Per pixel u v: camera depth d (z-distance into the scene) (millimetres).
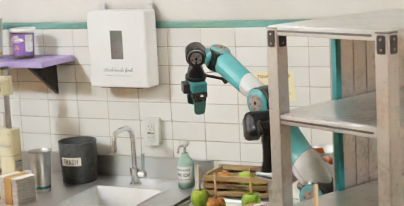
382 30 2231
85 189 4005
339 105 2601
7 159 4077
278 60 2489
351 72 2728
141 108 4150
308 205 2606
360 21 2471
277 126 2522
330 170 3507
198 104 3197
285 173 2544
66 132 4337
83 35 4212
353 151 2765
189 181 3937
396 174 2275
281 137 2522
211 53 3148
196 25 3965
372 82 2793
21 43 4139
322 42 3752
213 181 3862
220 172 3872
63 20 4253
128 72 4011
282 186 2542
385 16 2574
